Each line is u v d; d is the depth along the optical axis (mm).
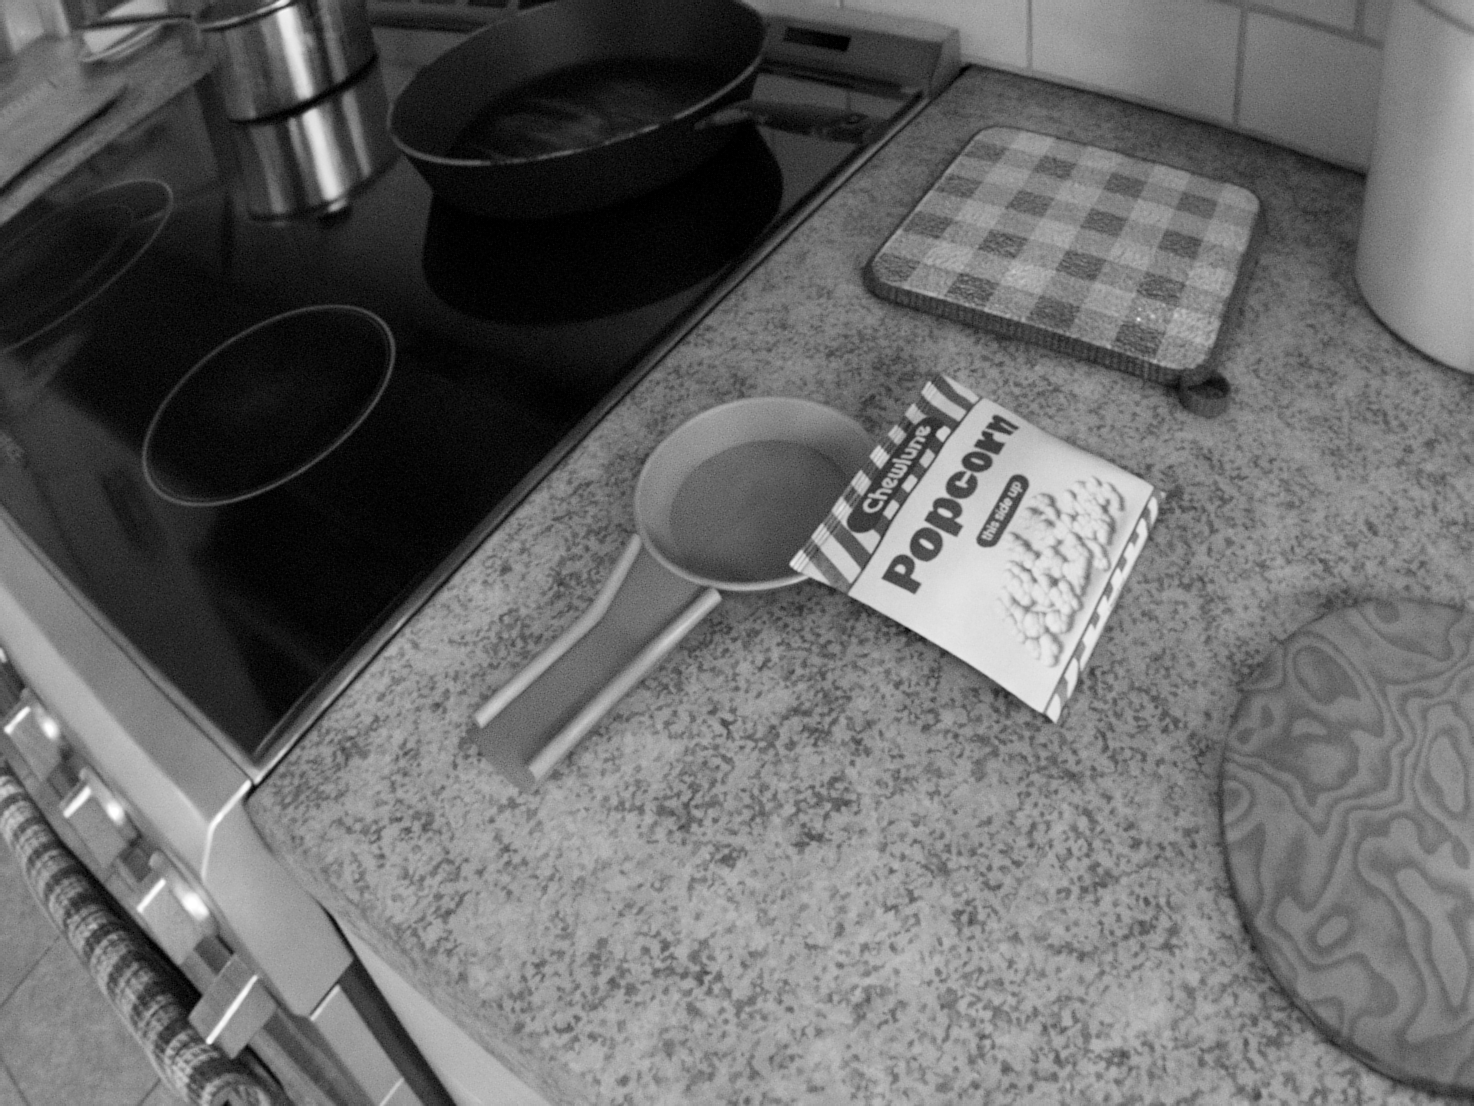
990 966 331
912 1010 325
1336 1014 290
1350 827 329
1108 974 323
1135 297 533
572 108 760
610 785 393
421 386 564
